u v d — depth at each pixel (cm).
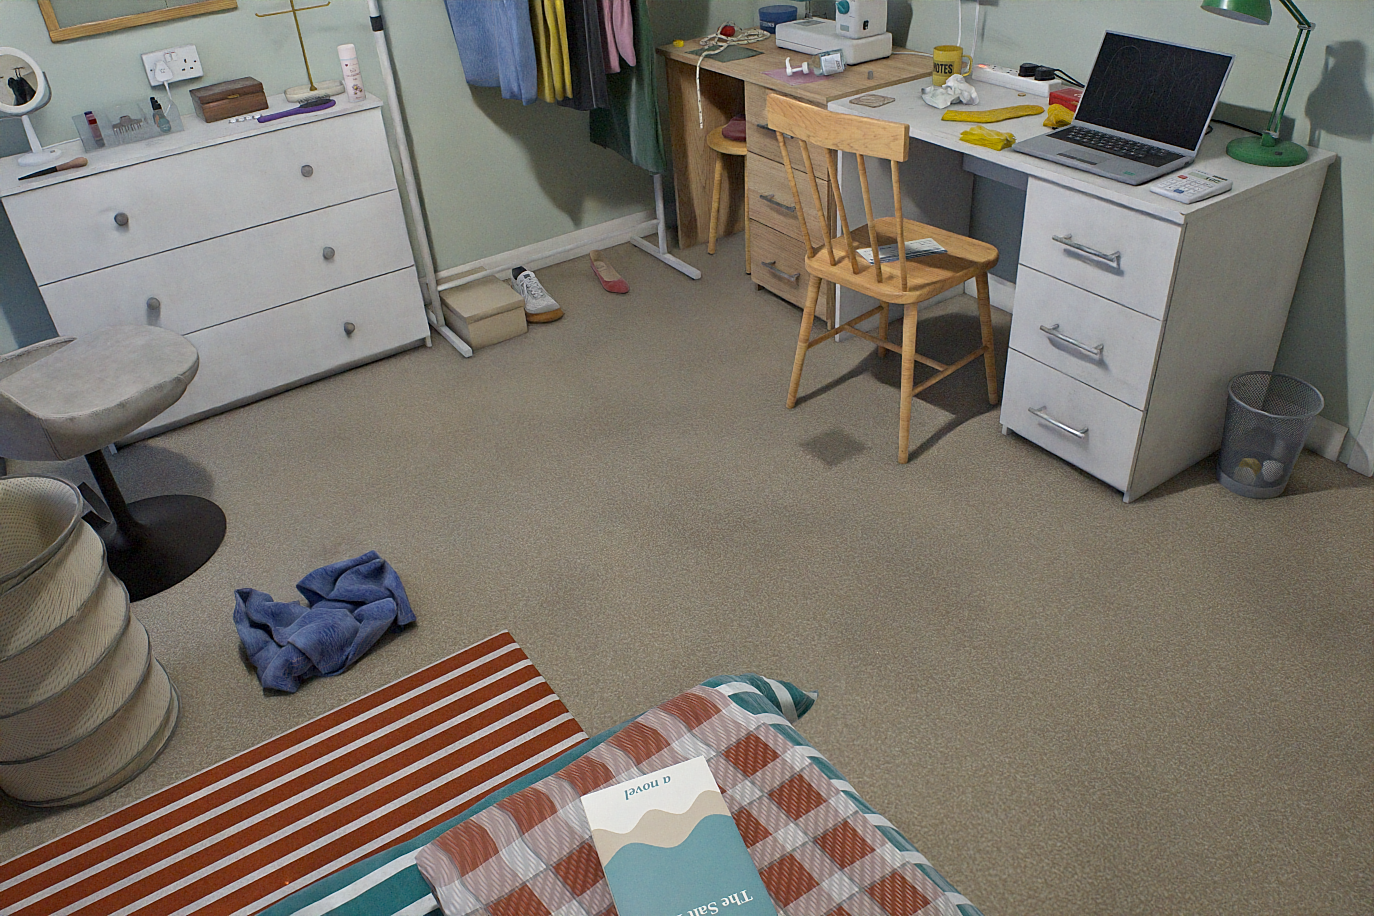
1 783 188.4
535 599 227.7
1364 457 243.5
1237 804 172.0
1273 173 214.5
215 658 217.8
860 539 237.9
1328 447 250.8
